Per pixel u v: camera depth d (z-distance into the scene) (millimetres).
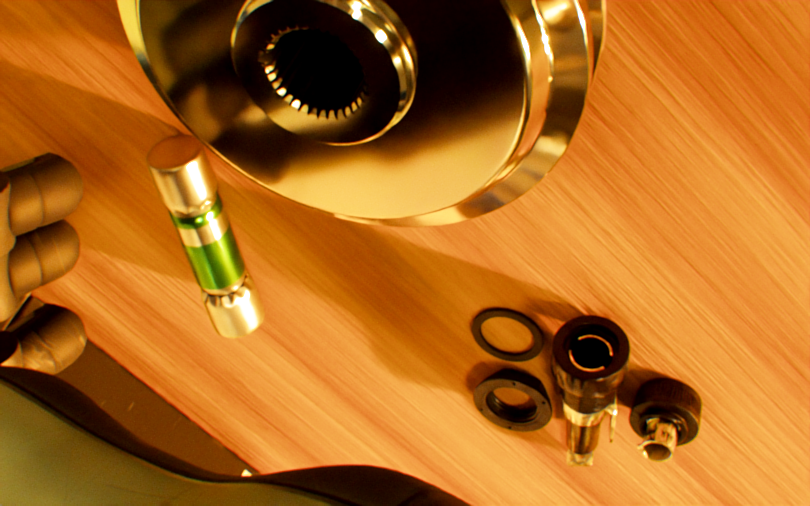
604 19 213
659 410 271
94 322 337
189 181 265
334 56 227
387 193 229
